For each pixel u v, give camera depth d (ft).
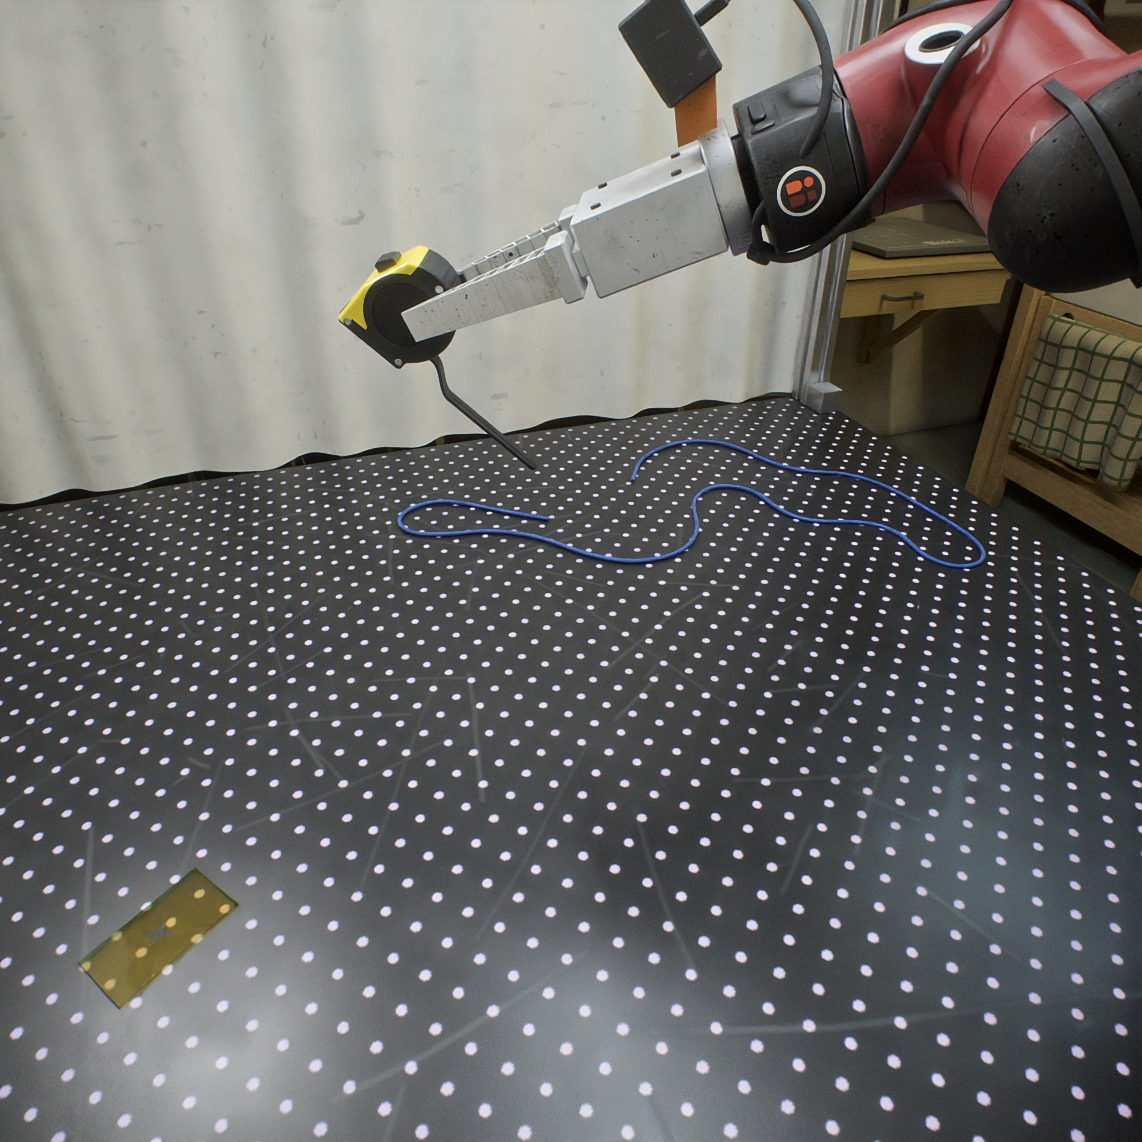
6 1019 1.430
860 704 2.159
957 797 1.879
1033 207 0.958
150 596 2.623
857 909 1.633
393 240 3.105
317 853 1.763
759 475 3.342
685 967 1.533
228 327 3.070
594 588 2.643
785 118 1.204
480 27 2.812
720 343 3.909
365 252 3.133
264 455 3.393
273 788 1.923
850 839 1.783
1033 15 1.063
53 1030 1.416
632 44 1.184
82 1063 1.367
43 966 1.523
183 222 2.845
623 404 3.835
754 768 1.969
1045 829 1.792
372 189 2.996
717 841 1.785
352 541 2.913
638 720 2.117
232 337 3.094
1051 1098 1.306
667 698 2.189
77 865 1.728
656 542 2.888
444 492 3.233
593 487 3.259
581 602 2.576
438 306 1.495
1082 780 1.913
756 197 1.351
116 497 3.234
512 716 2.134
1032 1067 1.351
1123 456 6.017
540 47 2.946
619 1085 1.349
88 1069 1.359
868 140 1.209
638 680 2.253
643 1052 1.397
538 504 3.139
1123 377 5.954
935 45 1.327
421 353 1.594
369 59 2.746
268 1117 1.302
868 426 9.170
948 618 2.484
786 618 2.493
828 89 1.125
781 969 1.525
